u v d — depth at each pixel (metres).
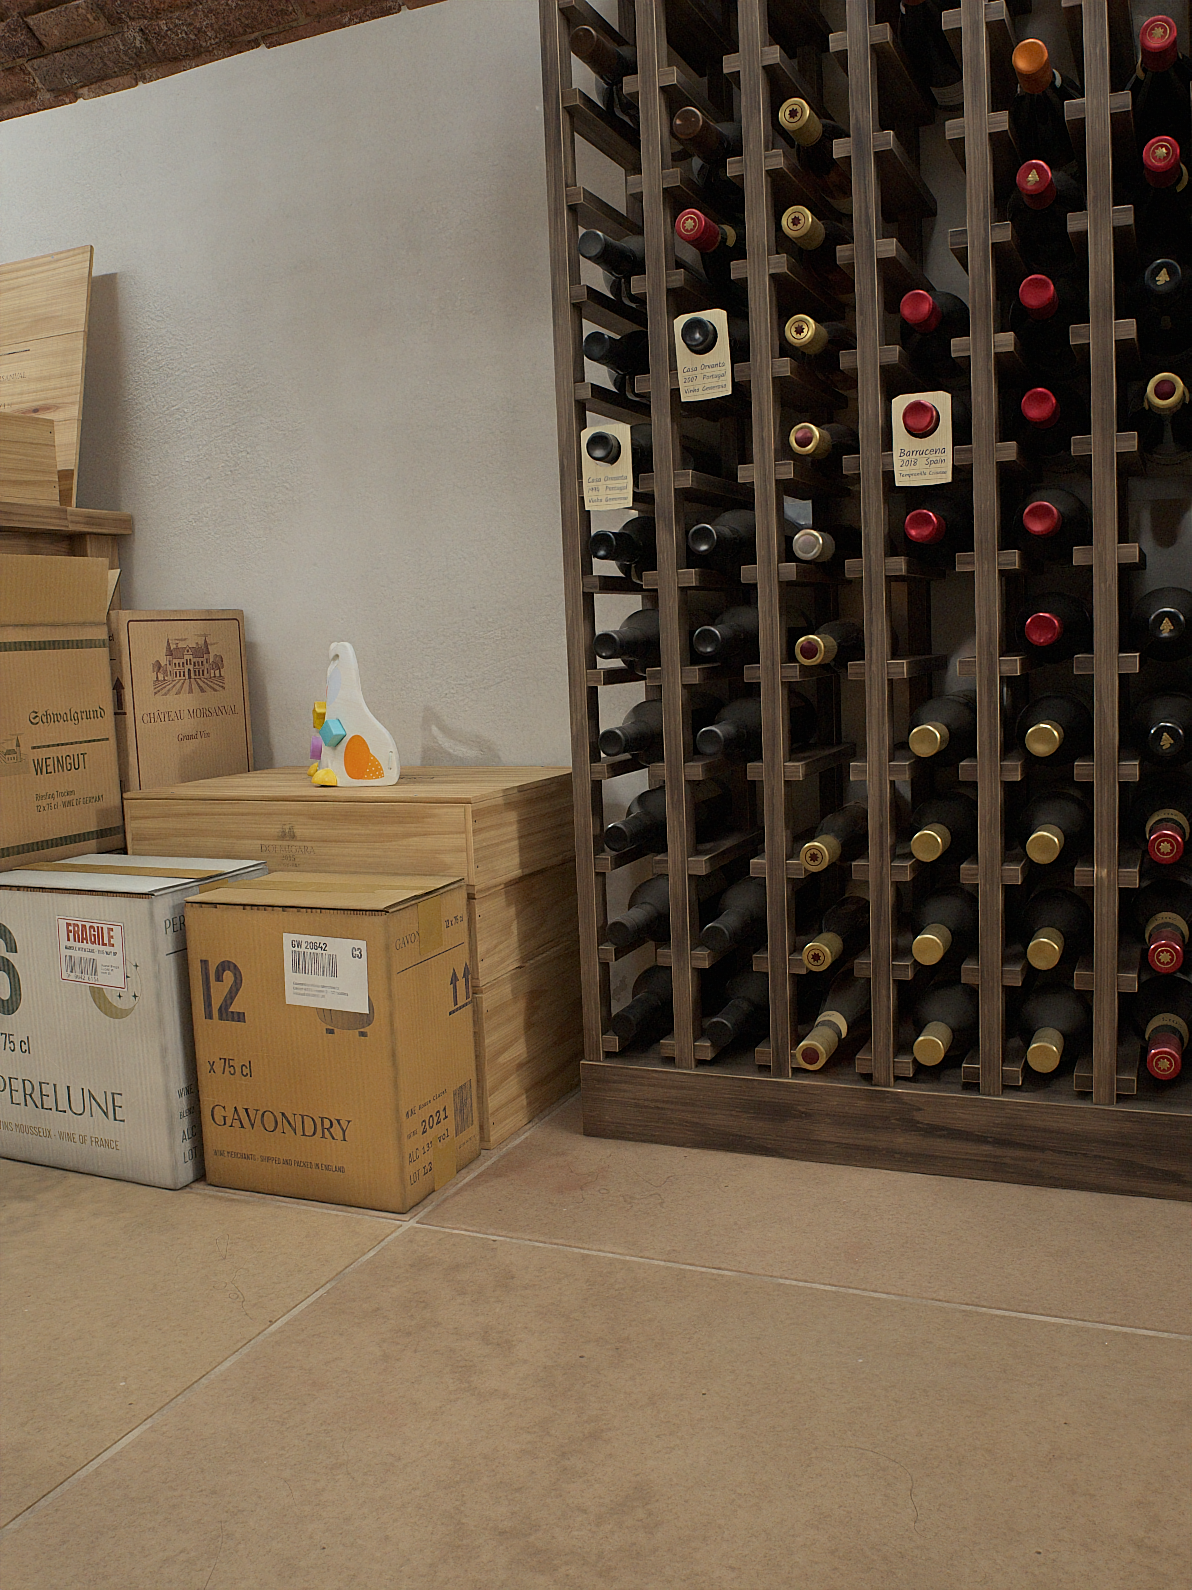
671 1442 0.985
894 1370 1.068
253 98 1.938
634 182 1.457
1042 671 1.605
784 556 1.468
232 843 1.672
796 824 1.747
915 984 1.673
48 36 1.967
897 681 1.674
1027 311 1.308
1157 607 1.334
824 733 1.681
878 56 1.373
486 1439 0.998
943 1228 1.318
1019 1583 0.816
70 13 1.924
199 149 1.984
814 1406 1.023
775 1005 1.502
